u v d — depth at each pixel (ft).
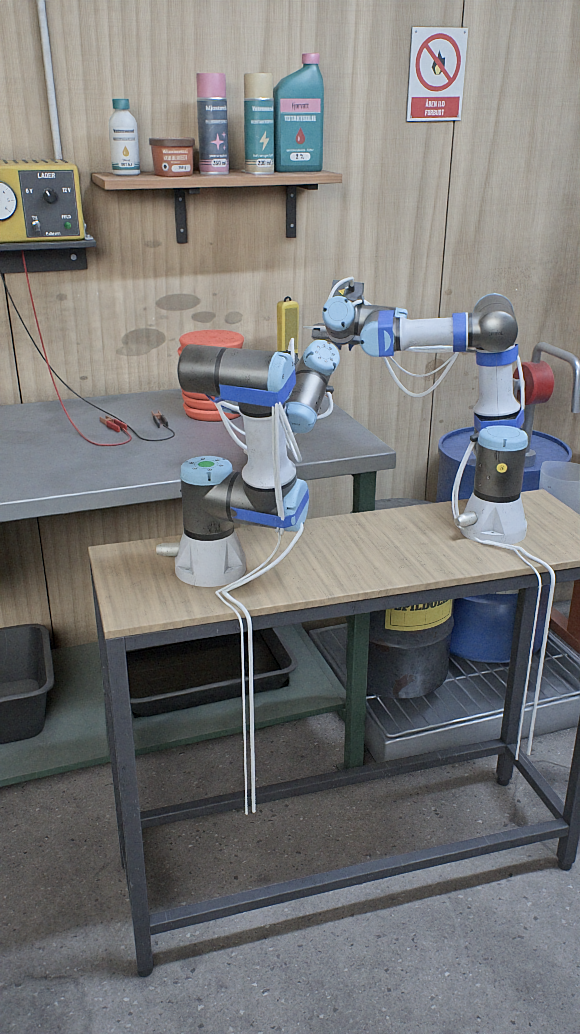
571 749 7.842
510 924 6.204
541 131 7.722
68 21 6.238
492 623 8.240
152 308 7.227
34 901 6.376
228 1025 5.539
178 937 6.101
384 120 7.234
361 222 7.516
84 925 6.192
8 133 6.390
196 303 7.330
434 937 6.105
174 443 6.352
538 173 7.872
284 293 7.545
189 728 7.063
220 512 4.931
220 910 5.784
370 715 8.223
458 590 5.246
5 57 6.201
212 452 6.193
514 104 7.544
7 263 6.704
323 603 5.003
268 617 4.943
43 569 7.848
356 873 6.034
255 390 4.362
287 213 7.234
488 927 6.180
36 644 7.527
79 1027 5.534
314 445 6.319
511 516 5.543
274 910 6.297
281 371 4.322
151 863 6.677
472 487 7.776
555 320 8.555
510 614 8.201
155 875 6.576
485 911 6.298
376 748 7.614
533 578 5.371
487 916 6.261
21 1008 5.650
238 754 7.766
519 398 7.574
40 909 6.314
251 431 4.577
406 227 7.668
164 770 7.585
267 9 6.621
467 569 5.291
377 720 7.652
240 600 4.962
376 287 7.802
